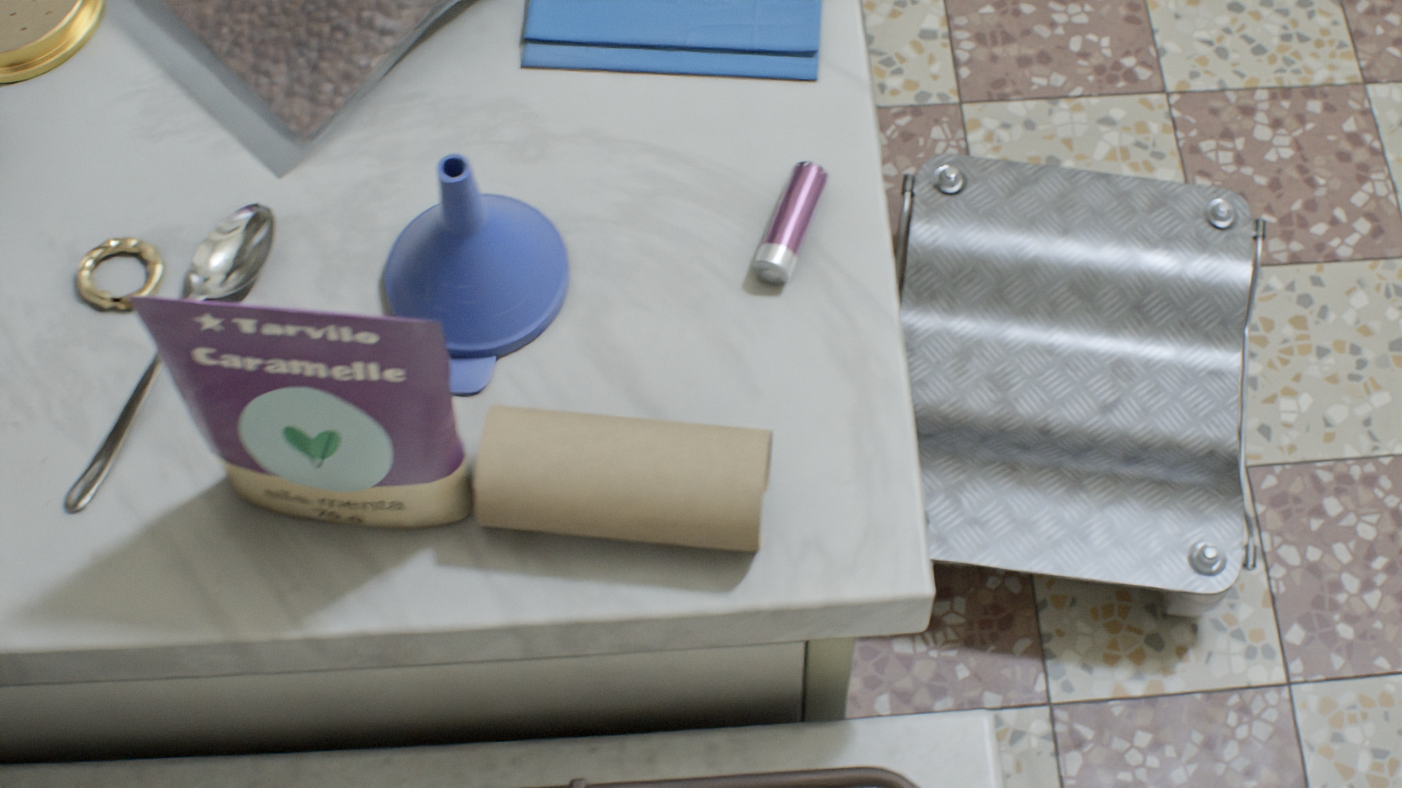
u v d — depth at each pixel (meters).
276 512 0.724
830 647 0.744
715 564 0.712
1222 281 1.679
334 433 0.661
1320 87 1.920
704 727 0.809
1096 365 1.680
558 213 0.784
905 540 0.715
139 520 0.723
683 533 0.693
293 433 0.663
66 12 0.819
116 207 0.789
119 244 0.775
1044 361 1.683
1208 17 1.962
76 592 0.709
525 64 0.817
